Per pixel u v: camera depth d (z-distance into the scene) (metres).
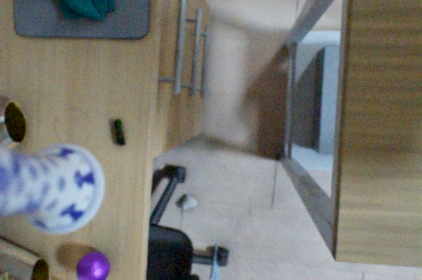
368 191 0.398
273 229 1.186
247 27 1.129
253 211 1.188
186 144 1.192
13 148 0.451
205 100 1.169
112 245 0.474
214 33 1.143
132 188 0.462
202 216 1.211
